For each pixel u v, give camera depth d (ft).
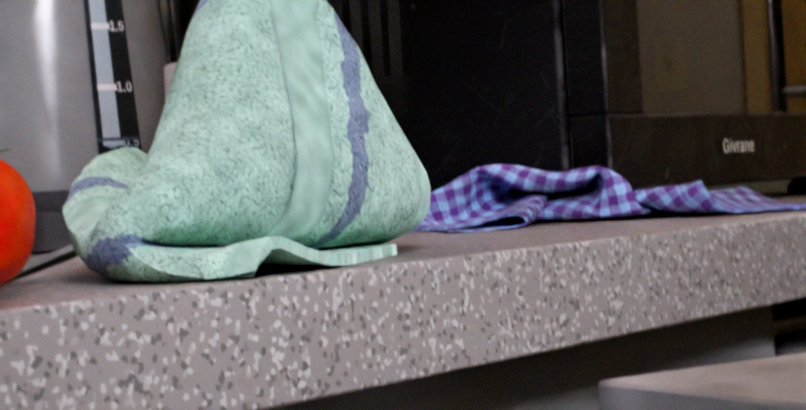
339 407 2.046
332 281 1.839
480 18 3.646
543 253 2.165
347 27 3.858
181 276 1.759
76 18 3.083
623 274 2.318
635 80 3.563
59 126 3.049
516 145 3.606
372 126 2.078
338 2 3.872
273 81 1.974
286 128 1.946
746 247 2.611
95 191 1.991
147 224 1.782
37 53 3.055
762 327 2.941
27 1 3.063
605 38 3.476
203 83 1.938
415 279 1.954
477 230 2.875
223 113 1.898
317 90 2.033
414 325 1.949
